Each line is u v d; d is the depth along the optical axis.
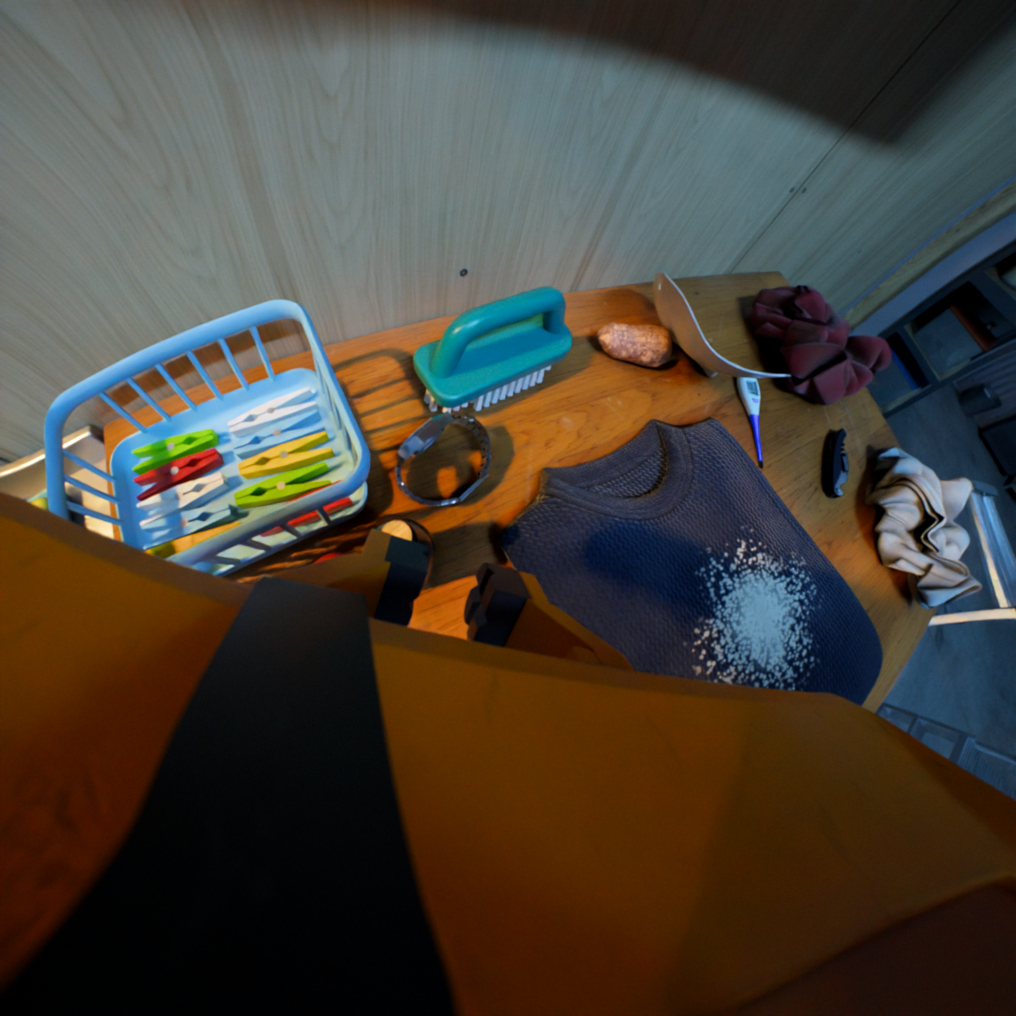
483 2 0.127
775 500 0.316
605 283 0.408
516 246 0.306
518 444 0.317
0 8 0.095
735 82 0.204
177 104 0.115
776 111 0.237
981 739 1.412
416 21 0.126
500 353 0.294
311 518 0.251
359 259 0.252
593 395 0.351
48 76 0.102
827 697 0.068
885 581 0.366
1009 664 1.654
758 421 0.393
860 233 0.504
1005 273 1.166
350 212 0.216
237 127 0.135
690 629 0.252
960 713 1.438
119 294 0.173
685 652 0.243
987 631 1.701
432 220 0.249
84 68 0.102
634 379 0.370
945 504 0.368
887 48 0.222
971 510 0.767
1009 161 0.480
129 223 0.143
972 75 0.287
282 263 0.225
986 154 0.426
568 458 0.323
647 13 0.151
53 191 0.118
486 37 0.143
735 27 0.171
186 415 0.247
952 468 2.150
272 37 0.111
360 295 0.283
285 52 0.117
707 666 0.240
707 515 0.296
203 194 0.156
